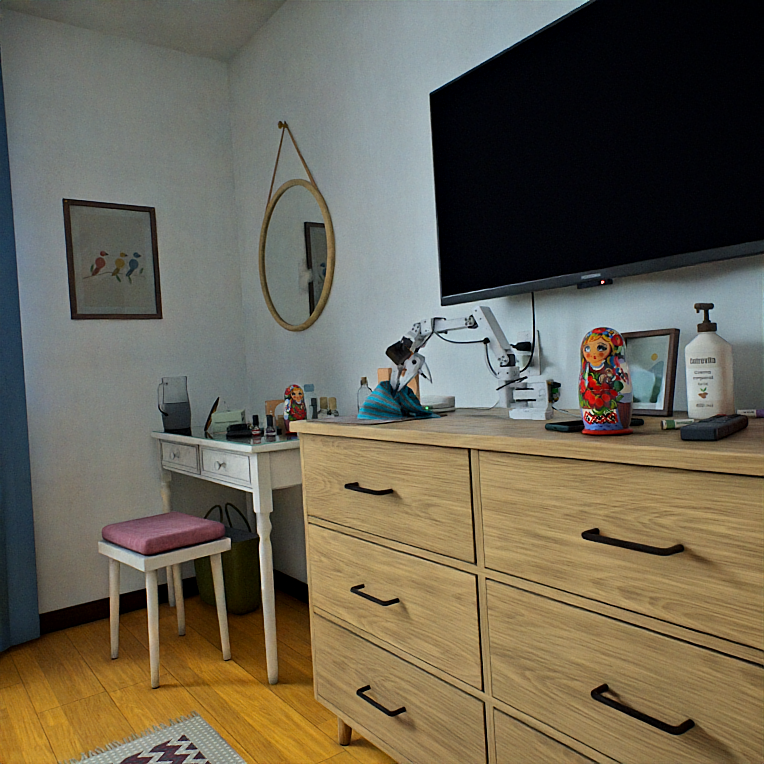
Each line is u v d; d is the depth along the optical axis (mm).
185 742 1776
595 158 1379
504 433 1157
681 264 1244
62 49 2707
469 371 1915
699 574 870
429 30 1969
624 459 928
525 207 1536
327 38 2412
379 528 1452
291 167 2680
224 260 3086
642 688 949
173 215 2952
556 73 1446
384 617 1457
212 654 2327
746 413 1179
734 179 1159
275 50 2727
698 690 882
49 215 2665
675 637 913
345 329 2430
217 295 3063
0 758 1770
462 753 1273
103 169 2787
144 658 2331
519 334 1746
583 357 1059
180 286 2964
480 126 1636
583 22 1385
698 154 1207
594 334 1049
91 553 2733
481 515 1196
